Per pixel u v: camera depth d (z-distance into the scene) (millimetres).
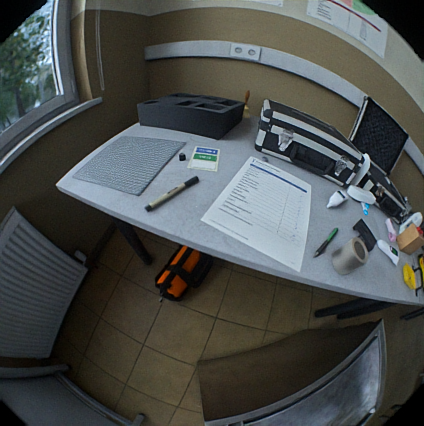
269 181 375
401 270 223
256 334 741
